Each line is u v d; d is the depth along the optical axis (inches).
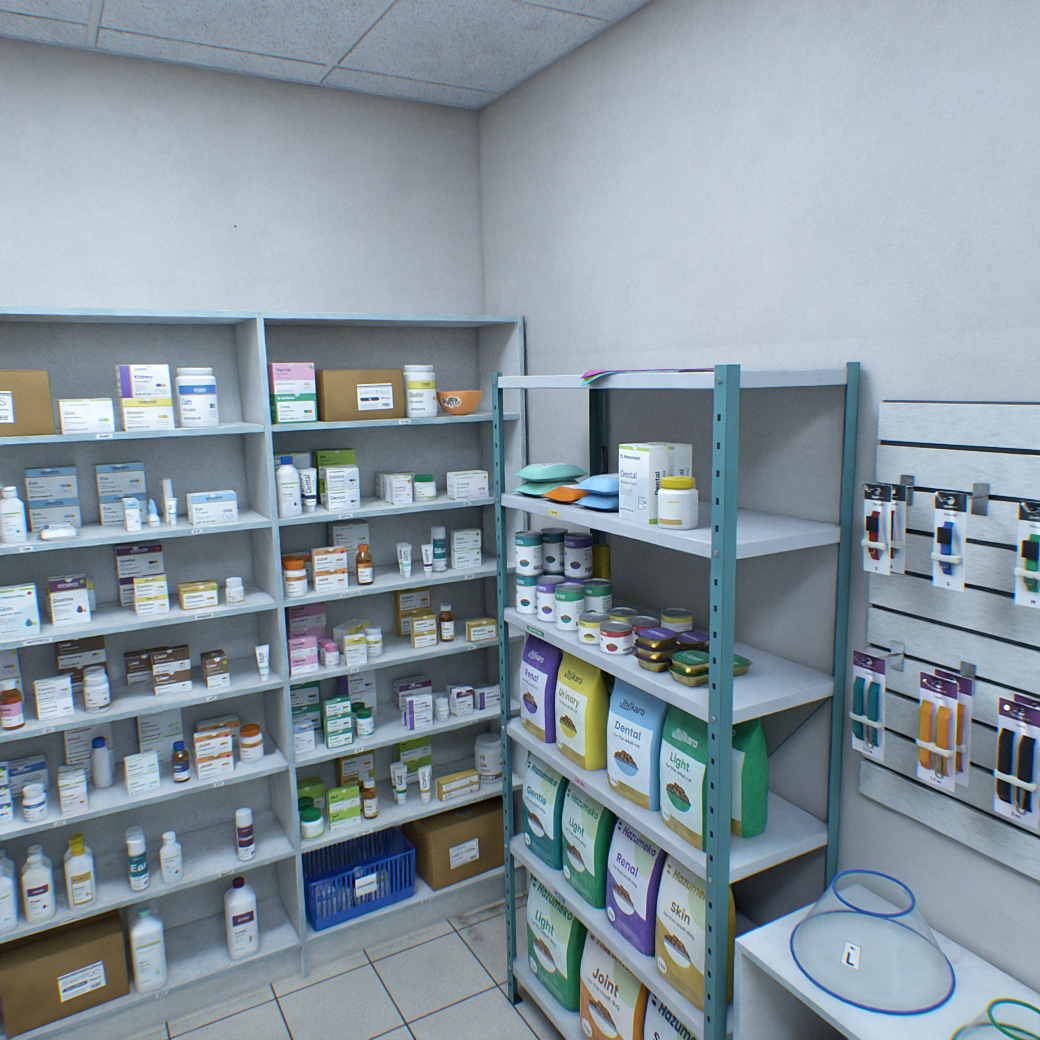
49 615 92.24
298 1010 98.68
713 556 60.66
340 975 104.25
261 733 101.11
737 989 63.35
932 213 58.35
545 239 101.39
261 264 101.68
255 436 96.98
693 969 69.53
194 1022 97.29
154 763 93.81
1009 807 54.11
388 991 101.45
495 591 119.42
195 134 96.27
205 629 103.71
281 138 100.85
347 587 101.89
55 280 91.53
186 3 79.05
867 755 66.92
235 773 97.30
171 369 97.77
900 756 64.25
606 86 88.20
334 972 104.79
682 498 65.67
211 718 104.85
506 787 94.29
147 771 93.50
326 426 96.01
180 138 95.57
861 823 69.08
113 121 92.17
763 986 64.31
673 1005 70.89
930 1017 55.12
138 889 93.78
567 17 83.79
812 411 69.05
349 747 103.42
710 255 77.42
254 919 100.68
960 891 61.89
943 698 57.06
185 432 88.72
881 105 60.91
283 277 103.14
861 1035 53.73
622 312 89.73
